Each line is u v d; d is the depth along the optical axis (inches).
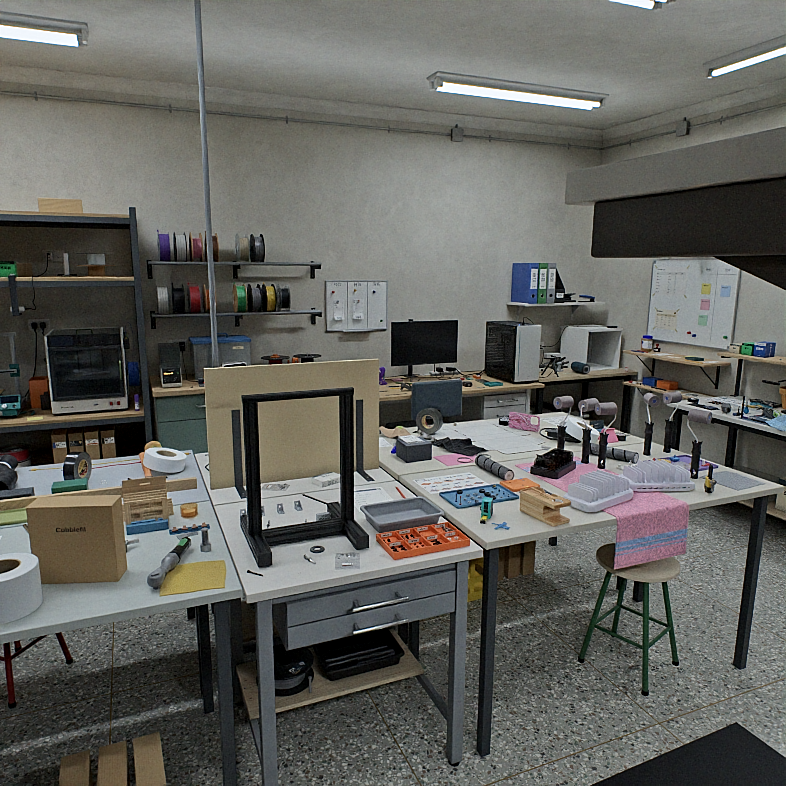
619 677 96.15
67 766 68.20
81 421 137.89
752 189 10.01
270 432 93.33
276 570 67.40
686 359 171.19
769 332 156.21
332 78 147.61
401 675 86.07
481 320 199.79
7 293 148.54
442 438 116.17
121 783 65.99
